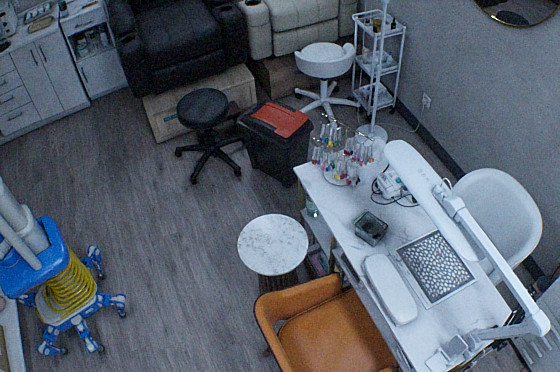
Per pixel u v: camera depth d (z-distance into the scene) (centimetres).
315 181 195.6
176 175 307.7
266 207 287.0
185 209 288.8
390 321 153.2
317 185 194.2
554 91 181.8
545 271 228.9
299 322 189.4
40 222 192.1
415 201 183.2
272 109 271.6
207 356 225.7
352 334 183.2
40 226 185.6
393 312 150.6
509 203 190.7
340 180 194.2
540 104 194.5
